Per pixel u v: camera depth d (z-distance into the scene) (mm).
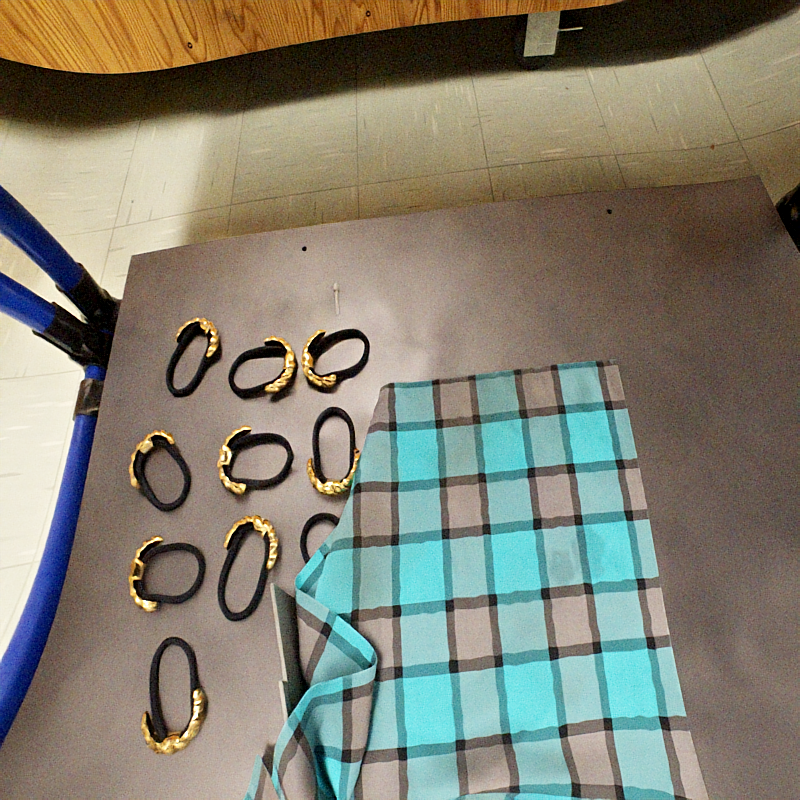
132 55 733
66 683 389
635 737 345
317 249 539
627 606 380
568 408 447
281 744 303
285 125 854
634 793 330
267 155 828
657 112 809
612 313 483
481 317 492
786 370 447
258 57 941
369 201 771
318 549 404
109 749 368
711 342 463
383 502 417
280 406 470
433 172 785
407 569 404
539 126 809
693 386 447
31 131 894
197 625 399
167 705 376
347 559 389
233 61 944
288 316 508
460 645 379
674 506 408
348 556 389
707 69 839
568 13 930
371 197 774
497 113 827
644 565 391
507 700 362
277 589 359
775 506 401
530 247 520
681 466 420
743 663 360
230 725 369
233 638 393
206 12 695
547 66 869
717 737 344
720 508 404
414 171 788
